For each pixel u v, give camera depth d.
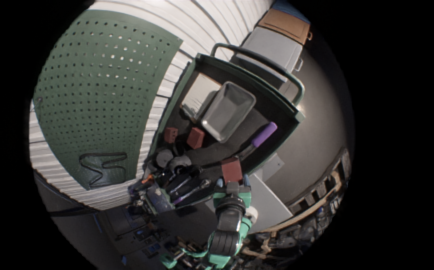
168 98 0.536
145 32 0.174
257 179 0.321
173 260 0.178
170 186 0.637
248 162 0.287
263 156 0.252
